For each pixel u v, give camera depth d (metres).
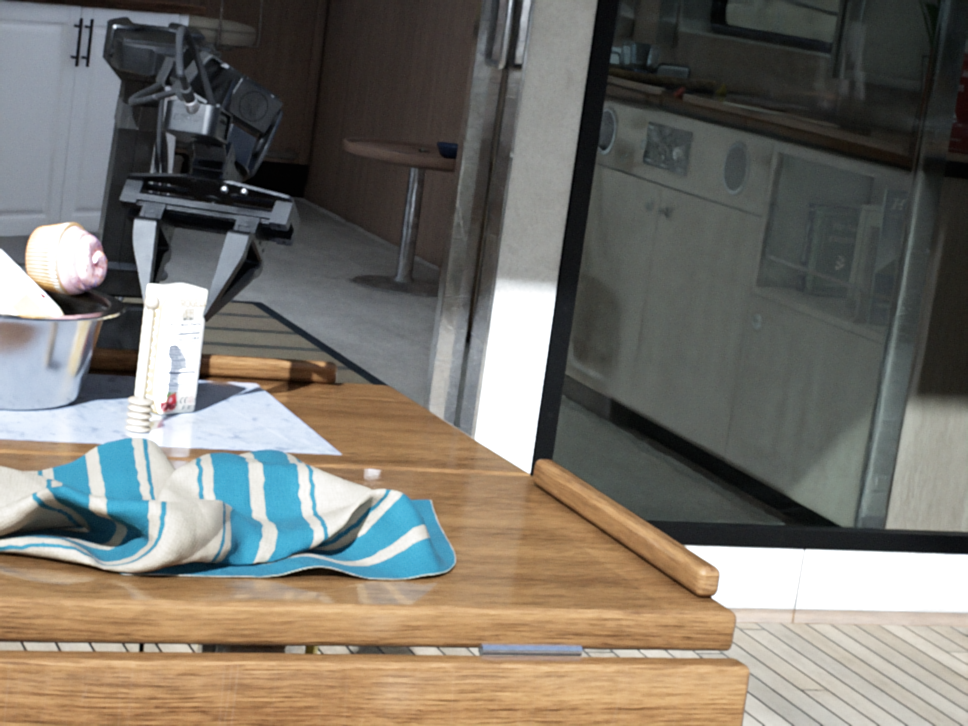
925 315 4.487
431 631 1.424
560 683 1.433
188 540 1.396
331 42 9.547
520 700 1.424
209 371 2.076
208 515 1.421
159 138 2.151
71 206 7.097
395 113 8.745
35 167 6.919
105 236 2.339
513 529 1.645
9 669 1.299
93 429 1.780
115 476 1.571
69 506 1.410
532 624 1.449
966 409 4.570
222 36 8.825
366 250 8.442
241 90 1.949
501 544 1.598
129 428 1.789
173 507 1.395
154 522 1.389
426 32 8.479
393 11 8.839
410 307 7.239
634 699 1.455
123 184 2.325
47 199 7.003
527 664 1.425
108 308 1.855
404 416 2.011
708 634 1.499
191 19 8.854
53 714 1.313
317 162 9.626
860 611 4.317
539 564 1.558
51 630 1.333
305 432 1.874
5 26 6.685
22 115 6.822
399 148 7.645
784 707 3.666
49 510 1.412
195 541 1.401
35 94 6.852
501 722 1.422
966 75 4.669
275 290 7.206
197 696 1.344
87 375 1.981
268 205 1.903
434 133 8.335
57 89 6.942
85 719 1.321
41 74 6.856
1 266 1.887
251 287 7.200
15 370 1.790
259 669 1.356
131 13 7.153
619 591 1.518
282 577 1.441
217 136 1.838
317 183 9.609
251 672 1.354
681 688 1.466
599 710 1.447
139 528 1.396
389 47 8.857
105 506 1.386
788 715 3.628
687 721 1.472
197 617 1.365
